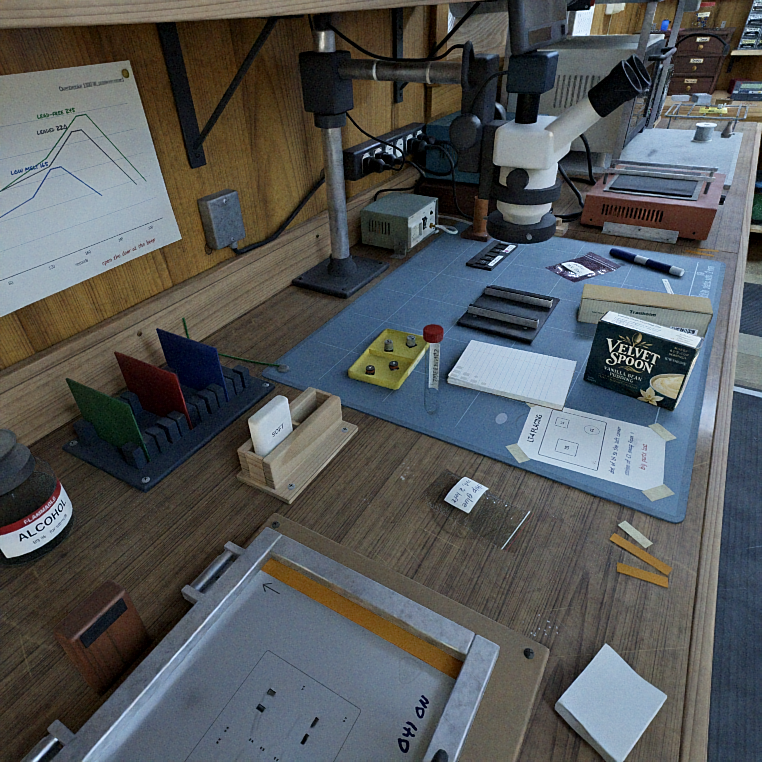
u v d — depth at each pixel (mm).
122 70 618
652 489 540
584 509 526
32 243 584
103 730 337
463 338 788
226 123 765
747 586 1442
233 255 845
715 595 453
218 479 570
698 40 2849
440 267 997
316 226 977
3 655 426
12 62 529
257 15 478
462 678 355
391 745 335
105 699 385
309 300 906
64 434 637
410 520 519
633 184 1130
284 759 330
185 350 654
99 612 366
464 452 595
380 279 968
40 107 557
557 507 529
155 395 625
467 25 1491
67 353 630
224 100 655
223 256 827
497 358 726
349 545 497
